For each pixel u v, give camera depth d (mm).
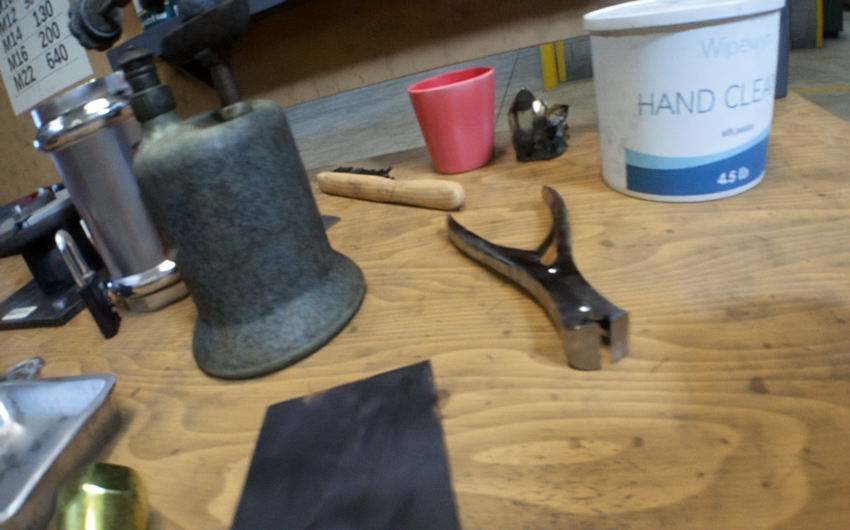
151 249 400
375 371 265
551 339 250
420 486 176
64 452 232
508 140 597
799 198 305
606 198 380
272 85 659
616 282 279
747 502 149
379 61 608
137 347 367
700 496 156
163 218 257
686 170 327
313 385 268
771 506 144
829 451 152
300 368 286
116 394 313
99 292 393
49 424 295
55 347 414
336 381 266
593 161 459
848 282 222
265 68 648
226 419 261
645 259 292
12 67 741
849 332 194
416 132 4915
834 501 136
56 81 736
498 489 182
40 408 304
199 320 311
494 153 564
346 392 242
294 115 9272
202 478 225
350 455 201
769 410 176
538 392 221
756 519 143
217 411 269
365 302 335
